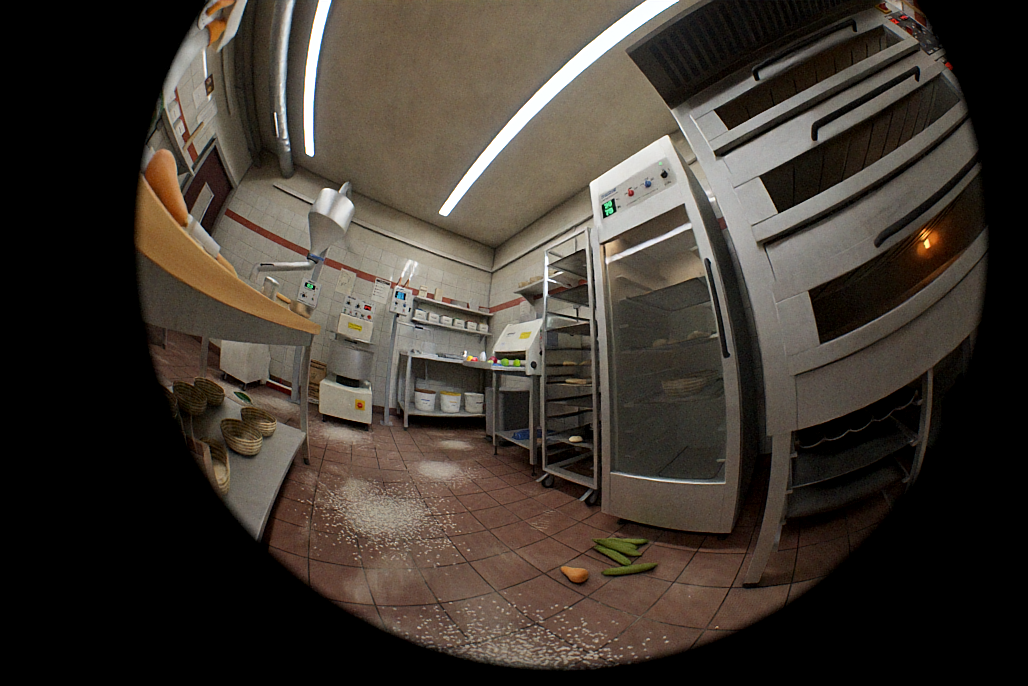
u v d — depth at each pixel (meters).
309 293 1.604
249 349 0.717
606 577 0.246
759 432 0.833
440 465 1.142
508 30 1.341
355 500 0.388
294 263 1.384
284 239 1.752
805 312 0.344
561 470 1.088
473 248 3.983
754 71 0.532
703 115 0.720
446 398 2.273
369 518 0.321
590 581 0.233
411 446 1.338
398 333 2.607
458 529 0.485
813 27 0.354
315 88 1.267
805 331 0.329
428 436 1.707
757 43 0.564
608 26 1.321
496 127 2.148
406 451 1.207
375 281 2.621
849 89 0.287
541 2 1.161
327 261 2.186
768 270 0.468
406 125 1.986
